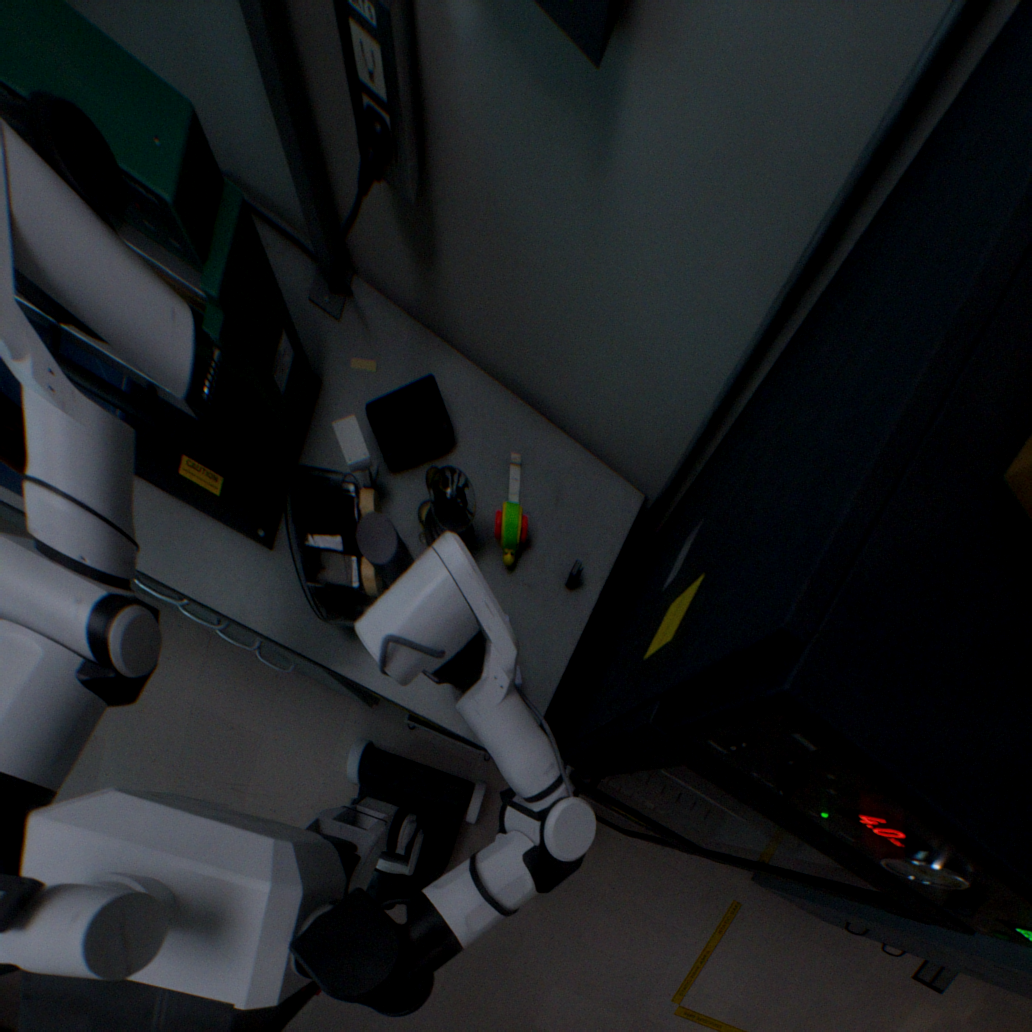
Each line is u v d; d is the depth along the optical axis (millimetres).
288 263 515
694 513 477
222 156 469
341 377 561
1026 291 157
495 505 639
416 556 647
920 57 243
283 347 478
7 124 214
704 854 991
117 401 412
